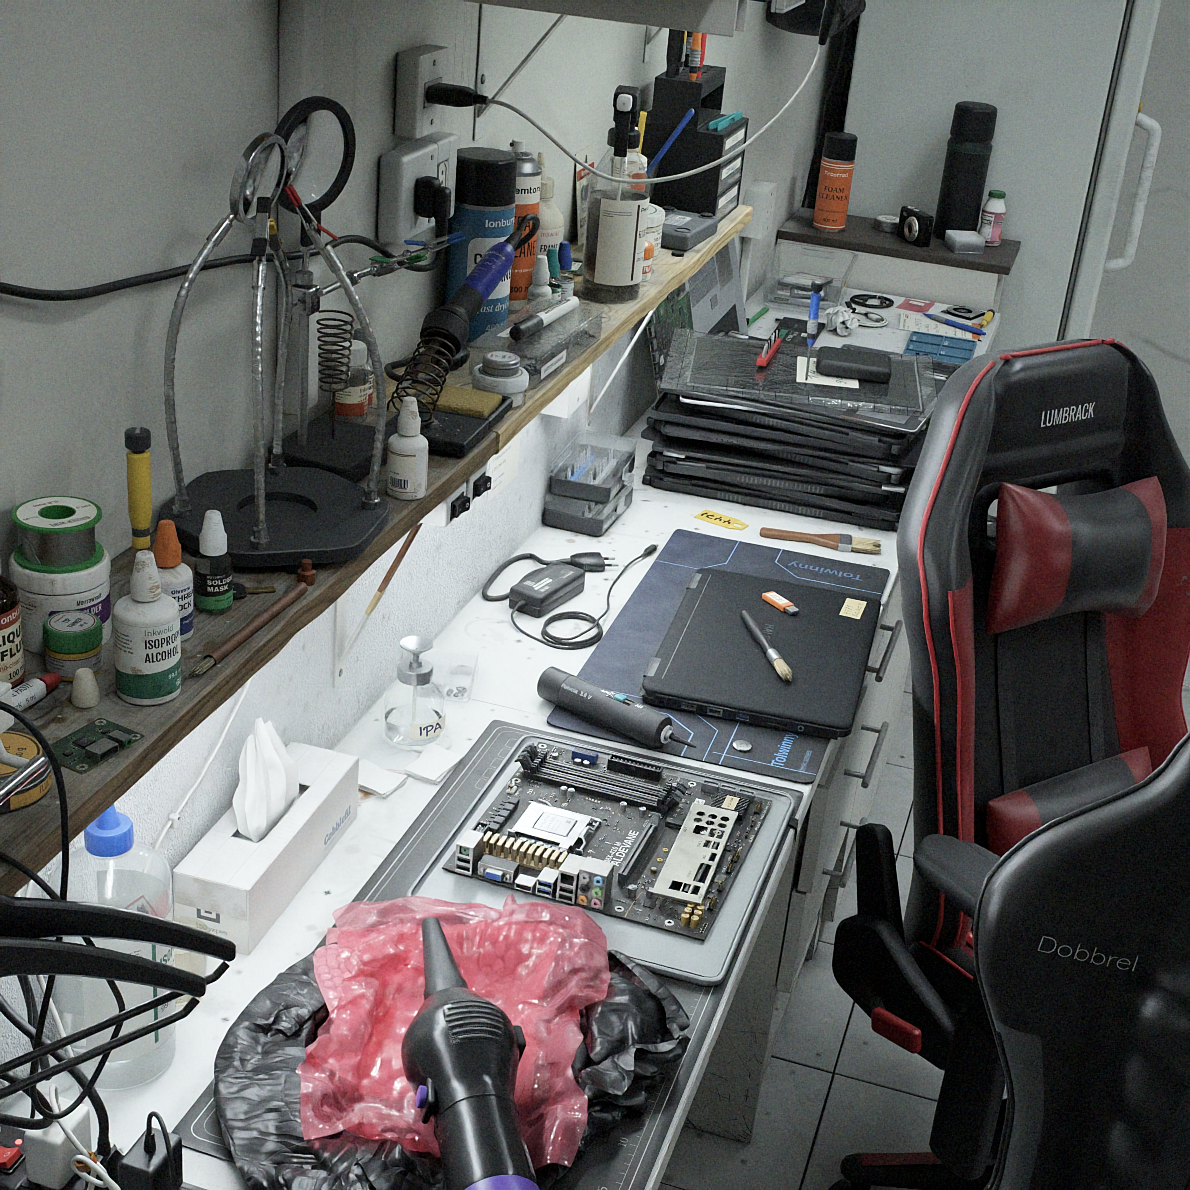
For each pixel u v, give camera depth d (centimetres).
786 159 341.4
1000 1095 184.9
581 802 167.6
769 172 327.8
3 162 103.8
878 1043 256.7
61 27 106.5
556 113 200.6
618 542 225.6
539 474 223.3
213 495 132.1
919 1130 241.0
